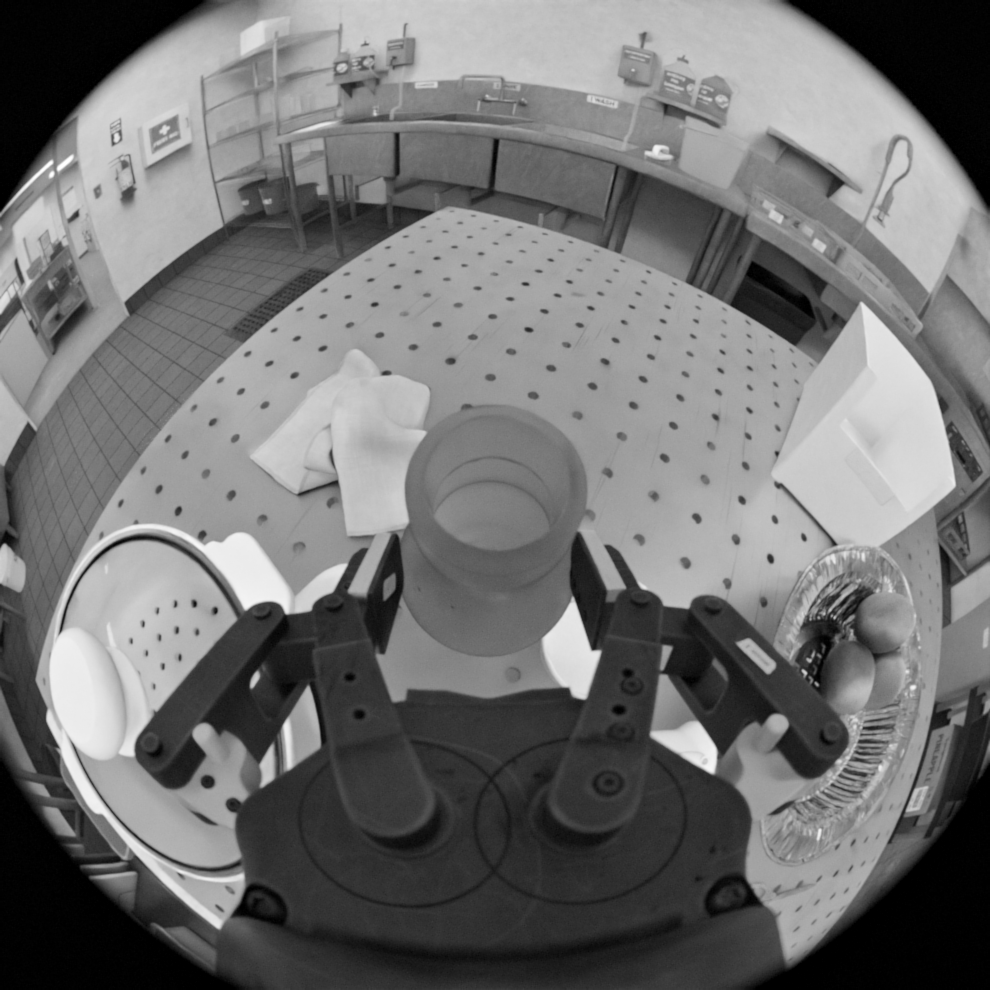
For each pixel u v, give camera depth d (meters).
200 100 1.000
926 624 0.299
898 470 0.327
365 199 2.189
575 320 0.504
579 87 1.108
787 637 0.235
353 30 0.909
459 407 0.409
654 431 0.416
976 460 0.678
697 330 0.534
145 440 1.280
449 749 0.054
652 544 0.348
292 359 0.433
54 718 0.146
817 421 0.324
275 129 1.731
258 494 0.340
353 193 2.095
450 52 1.073
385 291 0.511
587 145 0.979
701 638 0.080
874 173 0.582
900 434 0.356
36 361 1.418
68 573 0.903
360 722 0.052
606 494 0.371
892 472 0.343
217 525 0.319
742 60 0.547
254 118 1.612
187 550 0.127
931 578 0.342
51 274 1.203
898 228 0.703
